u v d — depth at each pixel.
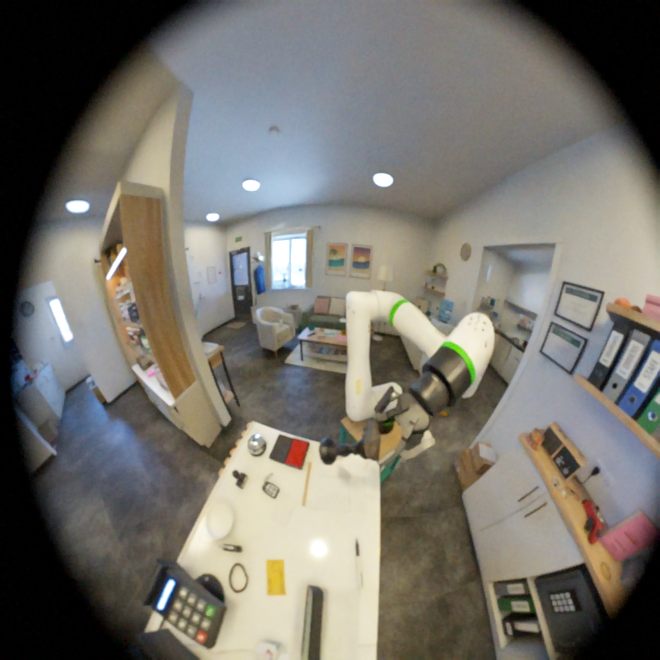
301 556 0.228
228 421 1.307
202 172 0.756
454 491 1.018
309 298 3.812
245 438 0.487
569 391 0.369
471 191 1.169
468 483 0.961
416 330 0.495
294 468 0.446
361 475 0.458
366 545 0.273
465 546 0.593
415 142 0.790
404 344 3.441
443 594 0.359
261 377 2.154
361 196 2.297
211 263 2.792
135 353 0.772
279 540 0.248
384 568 0.579
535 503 0.292
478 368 0.226
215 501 0.253
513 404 0.874
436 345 0.421
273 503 0.330
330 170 1.482
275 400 1.834
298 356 2.778
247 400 1.724
